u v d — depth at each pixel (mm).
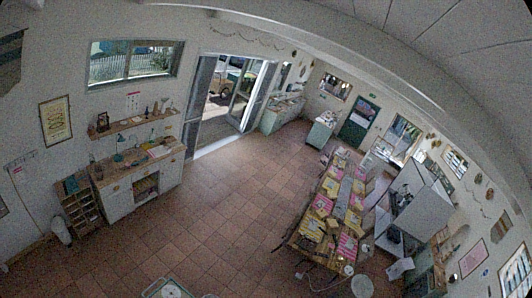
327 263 2137
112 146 2093
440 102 652
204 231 2806
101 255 1700
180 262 2223
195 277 2124
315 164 5812
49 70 862
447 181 3733
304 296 2332
